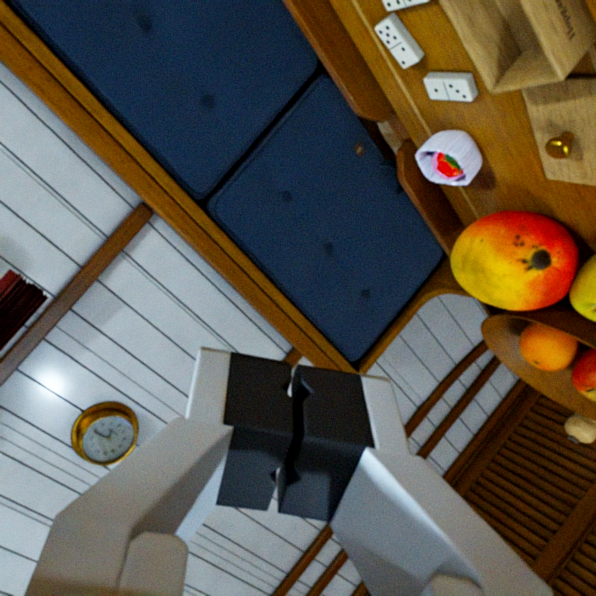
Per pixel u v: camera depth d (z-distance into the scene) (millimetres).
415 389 1864
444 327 1817
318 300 1186
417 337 1788
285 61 997
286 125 1037
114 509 54
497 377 2058
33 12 802
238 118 989
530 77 414
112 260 1245
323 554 1896
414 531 63
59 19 817
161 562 50
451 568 59
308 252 1139
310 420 71
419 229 1263
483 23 423
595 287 556
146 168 932
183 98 934
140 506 55
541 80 403
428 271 1317
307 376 79
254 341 1510
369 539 71
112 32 856
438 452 2026
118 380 1357
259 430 68
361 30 566
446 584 54
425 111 602
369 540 71
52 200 1169
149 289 1326
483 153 592
